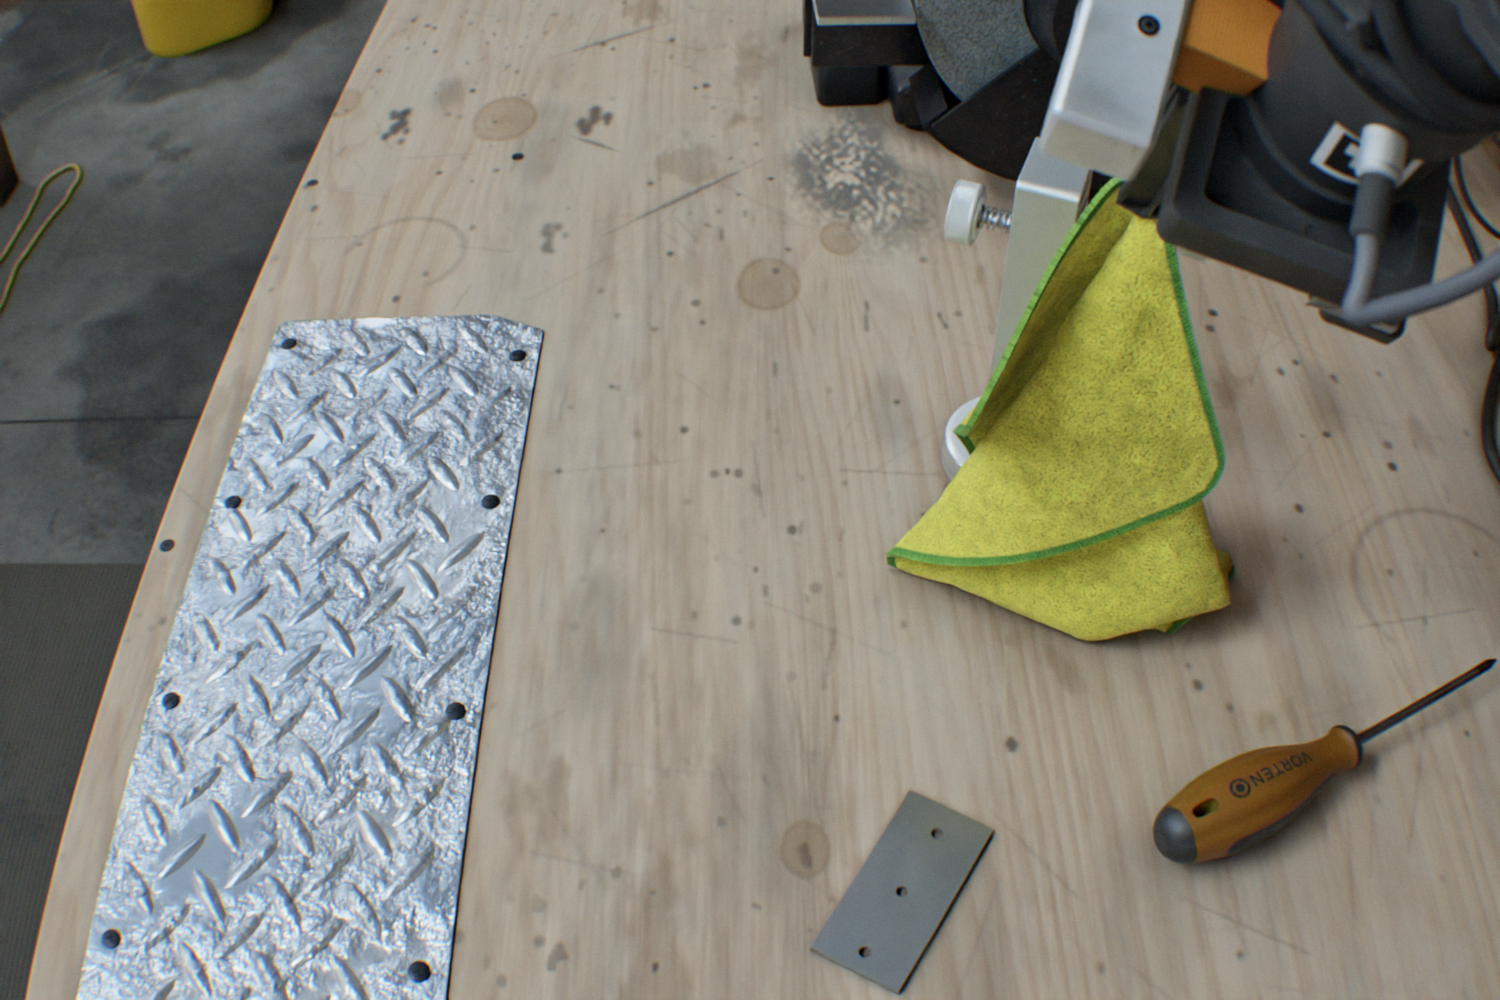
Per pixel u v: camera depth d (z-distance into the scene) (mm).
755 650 550
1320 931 453
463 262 733
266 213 2258
